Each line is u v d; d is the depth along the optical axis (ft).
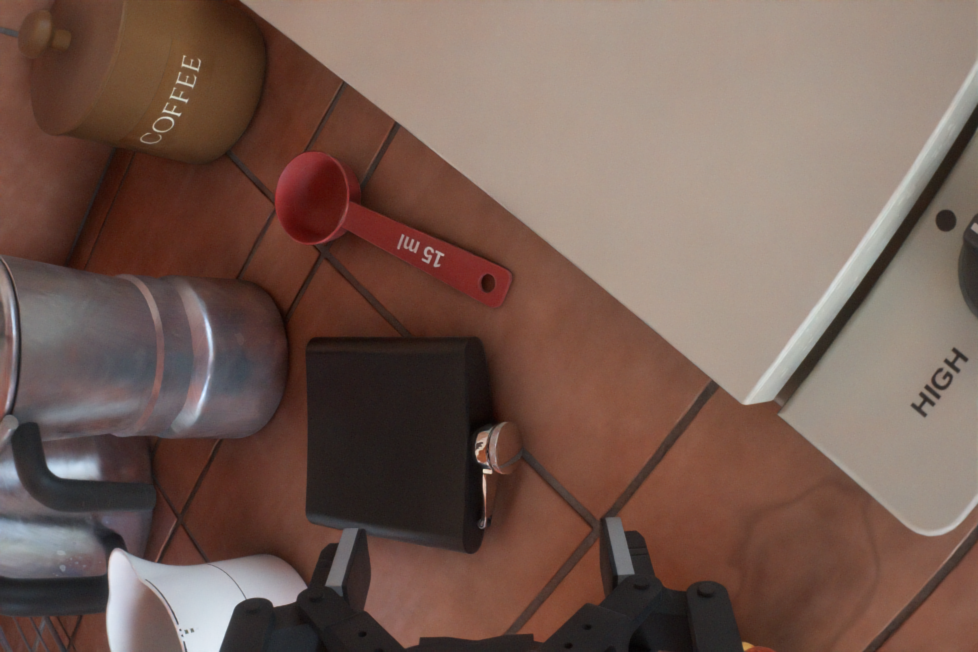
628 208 0.846
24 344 1.009
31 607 1.242
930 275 0.775
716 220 0.791
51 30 1.243
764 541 0.945
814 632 0.897
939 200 0.772
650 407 1.045
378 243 1.261
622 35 0.859
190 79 1.368
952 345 0.757
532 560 1.127
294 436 1.406
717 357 0.782
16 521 1.417
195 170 1.618
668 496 1.021
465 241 1.226
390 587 1.268
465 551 1.113
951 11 0.658
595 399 1.090
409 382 1.175
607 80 0.867
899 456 0.781
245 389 1.345
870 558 0.868
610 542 0.830
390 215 1.312
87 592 1.329
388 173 1.320
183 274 1.617
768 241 0.760
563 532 1.103
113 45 1.230
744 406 0.974
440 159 1.262
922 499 0.762
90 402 1.122
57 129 1.318
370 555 1.294
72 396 1.089
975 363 0.741
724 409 0.988
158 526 1.631
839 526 0.894
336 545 0.884
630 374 1.064
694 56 0.811
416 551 1.242
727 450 0.982
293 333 1.421
